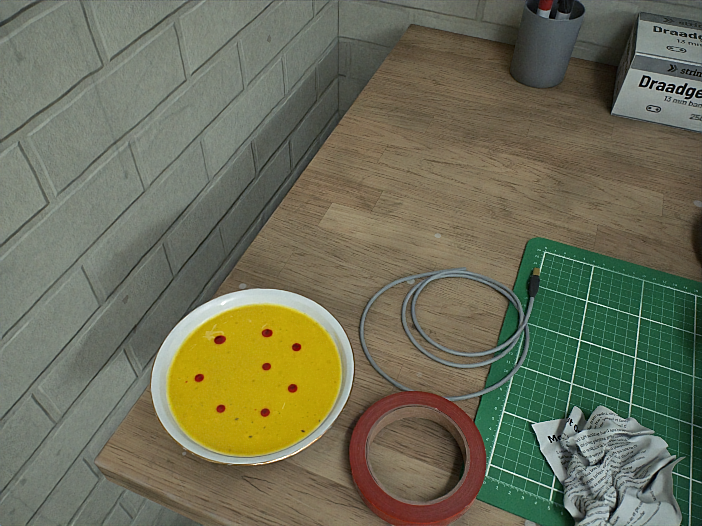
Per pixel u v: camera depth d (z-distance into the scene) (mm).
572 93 825
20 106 460
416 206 667
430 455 473
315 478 460
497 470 463
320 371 470
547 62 801
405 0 934
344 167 711
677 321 562
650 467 448
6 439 556
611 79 851
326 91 1055
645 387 514
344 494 452
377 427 474
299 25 874
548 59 798
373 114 785
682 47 735
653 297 581
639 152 739
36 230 513
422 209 664
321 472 463
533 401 504
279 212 657
